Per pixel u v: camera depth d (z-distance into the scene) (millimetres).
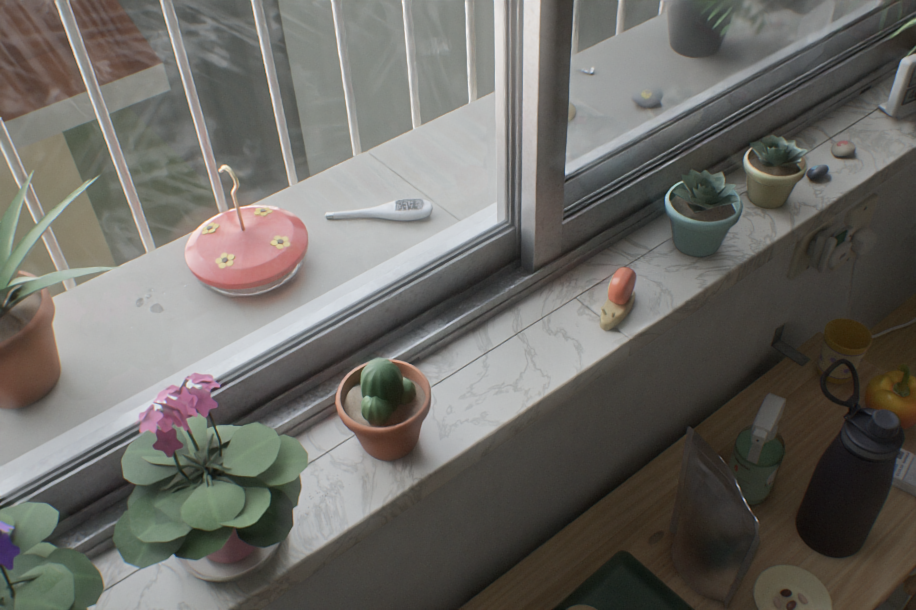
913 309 1685
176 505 709
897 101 1194
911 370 1578
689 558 1154
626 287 940
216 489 709
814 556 1197
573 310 979
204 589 757
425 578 1130
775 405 1155
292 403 888
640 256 1038
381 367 790
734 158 1137
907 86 1179
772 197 1072
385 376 788
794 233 1068
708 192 984
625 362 1162
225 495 705
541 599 1169
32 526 687
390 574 1066
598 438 1236
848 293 1581
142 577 768
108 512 805
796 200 1100
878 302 1723
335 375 912
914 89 1191
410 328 950
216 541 692
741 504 1047
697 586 1160
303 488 827
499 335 956
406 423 792
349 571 1002
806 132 1204
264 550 777
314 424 881
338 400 814
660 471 1305
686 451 1122
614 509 1262
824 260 1298
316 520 801
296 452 733
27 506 706
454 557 1150
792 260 1332
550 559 1211
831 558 1193
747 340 1394
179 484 721
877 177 1142
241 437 733
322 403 875
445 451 850
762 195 1075
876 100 1253
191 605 747
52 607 638
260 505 701
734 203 1020
